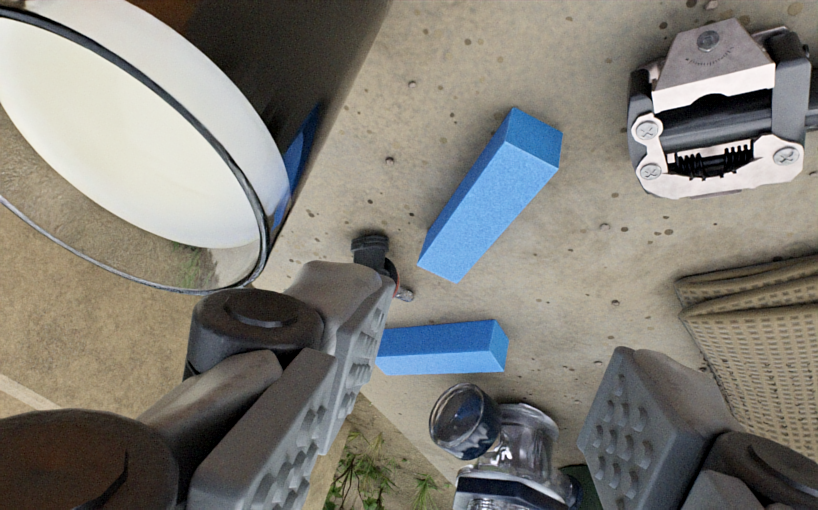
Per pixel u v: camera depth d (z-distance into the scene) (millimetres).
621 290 283
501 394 412
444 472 598
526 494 350
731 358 272
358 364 64
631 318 299
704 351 280
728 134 177
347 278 66
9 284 1331
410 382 438
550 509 354
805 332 238
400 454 3037
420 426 509
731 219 229
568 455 470
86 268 1501
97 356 1500
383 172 262
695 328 261
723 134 177
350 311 59
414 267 315
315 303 57
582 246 265
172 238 145
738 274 246
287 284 369
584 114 209
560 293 298
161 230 145
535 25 187
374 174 264
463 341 335
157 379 1653
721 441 51
